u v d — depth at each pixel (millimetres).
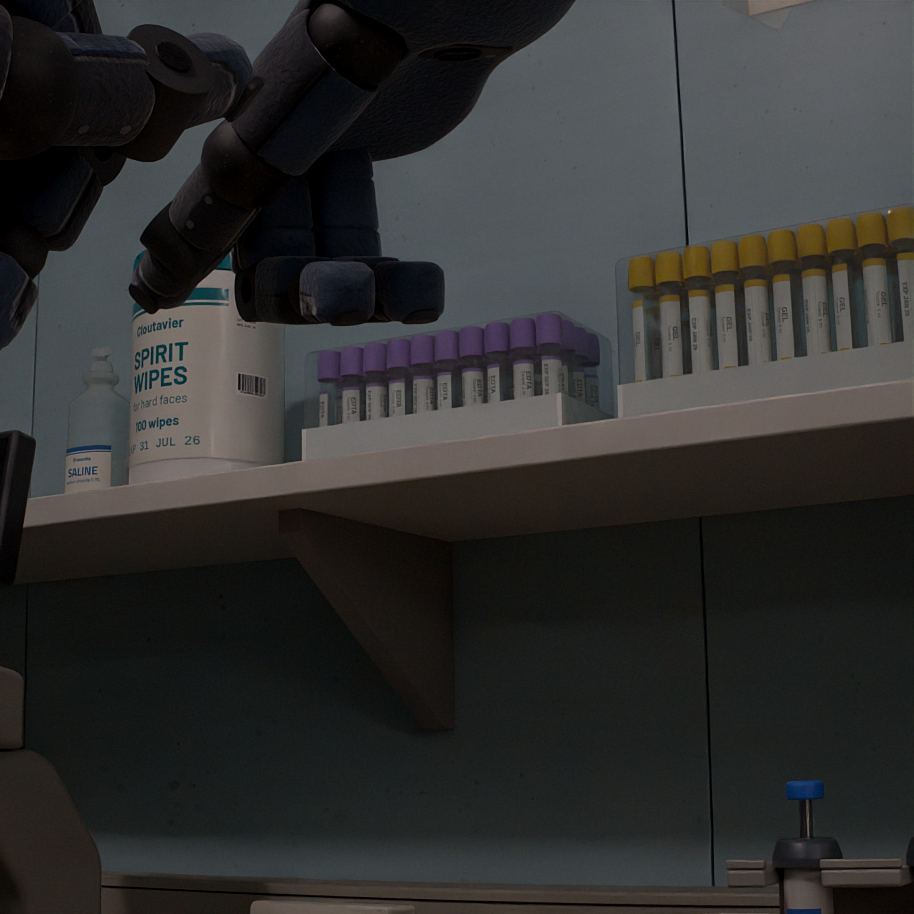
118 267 1345
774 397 796
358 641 1051
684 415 819
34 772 947
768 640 1007
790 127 1053
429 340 999
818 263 890
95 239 1364
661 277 922
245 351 1054
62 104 252
